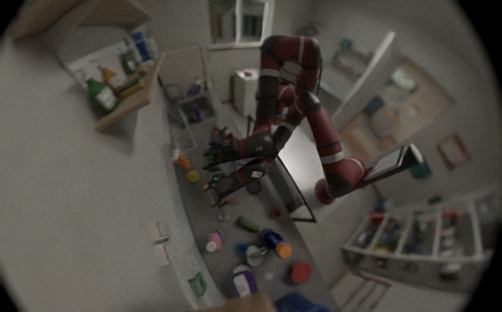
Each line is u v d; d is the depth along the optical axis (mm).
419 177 642
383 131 2097
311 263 481
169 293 193
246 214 636
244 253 528
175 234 430
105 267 95
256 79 1609
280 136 545
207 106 1308
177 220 493
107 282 77
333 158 364
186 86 1182
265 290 417
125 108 218
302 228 1335
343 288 689
